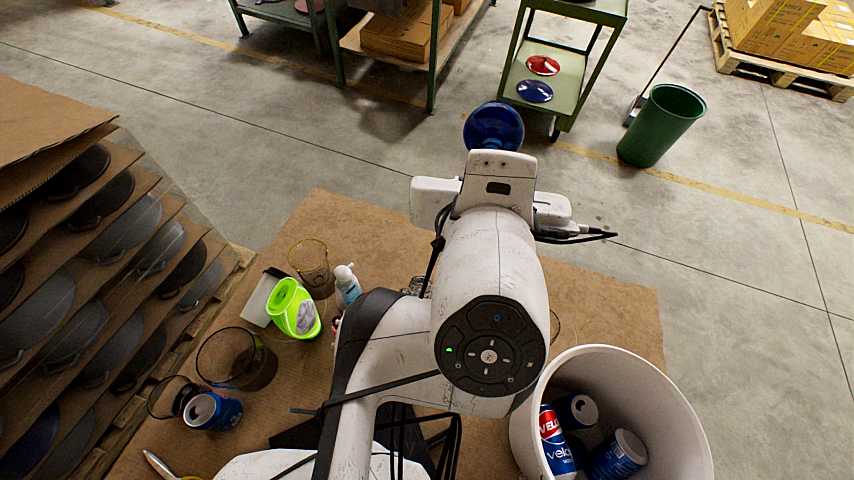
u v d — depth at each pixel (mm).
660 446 589
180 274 1243
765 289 1764
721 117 2545
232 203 1836
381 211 1070
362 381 258
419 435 702
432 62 2048
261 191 1893
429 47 2178
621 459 596
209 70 2447
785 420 1426
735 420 1413
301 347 807
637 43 3065
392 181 1995
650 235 1904
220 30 2737
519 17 1680
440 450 713
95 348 1022
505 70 1919
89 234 907
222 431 706
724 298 1719
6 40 2482
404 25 2217
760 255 1879
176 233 1200
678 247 1872
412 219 400
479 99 2471
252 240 1722
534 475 594
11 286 798
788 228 1999
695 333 1608
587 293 954
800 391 1495
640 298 961
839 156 2388
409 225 1045
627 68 2828
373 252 970
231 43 2648
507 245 241
